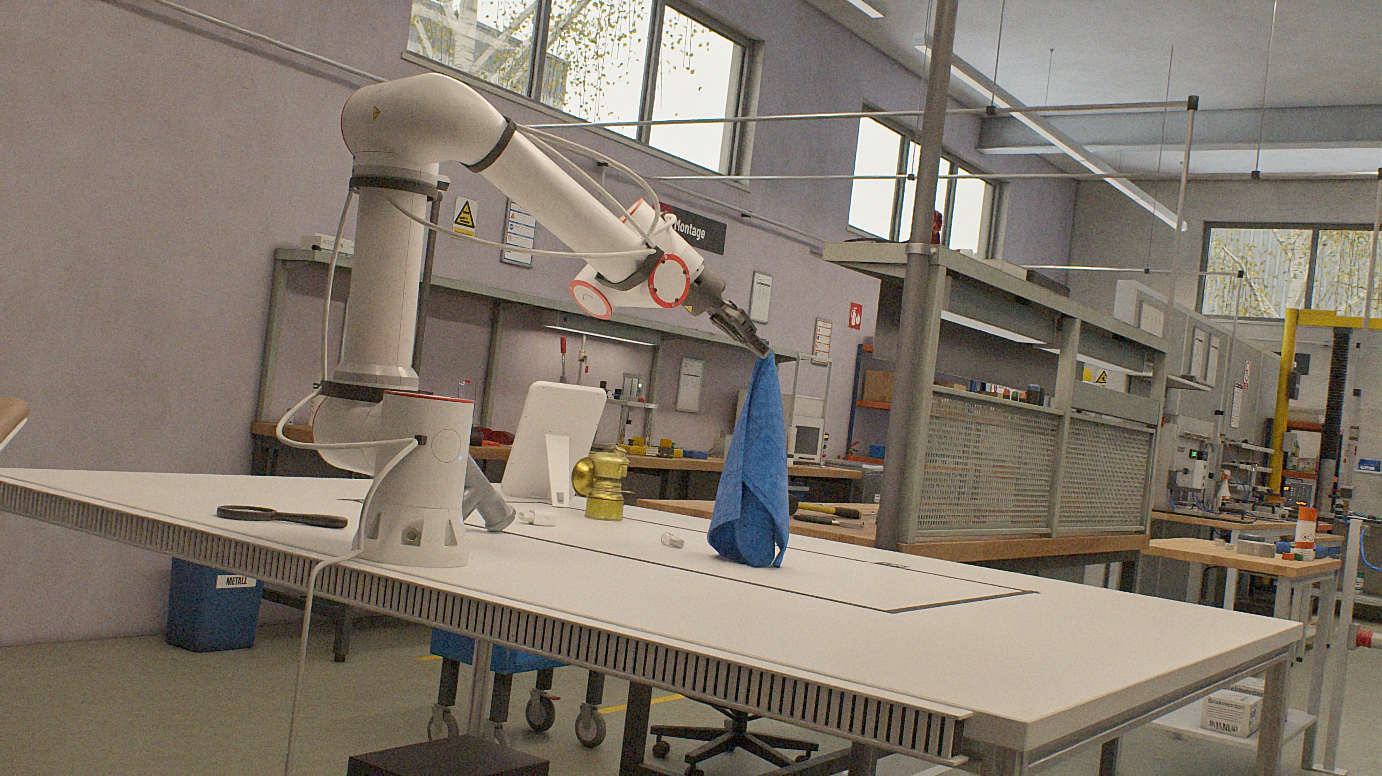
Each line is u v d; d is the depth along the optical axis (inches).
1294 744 225.80
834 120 369.30
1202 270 509.83
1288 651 85.16
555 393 108.34
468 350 258.45
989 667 54.44
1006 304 136.13
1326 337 479.93
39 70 184.23
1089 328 173.60
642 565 75.24
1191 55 358.16
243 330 215.46
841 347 384.25
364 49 230.90
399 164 68.73
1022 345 165.82
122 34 193.84
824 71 362.39
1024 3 332.28
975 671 53.08
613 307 77.96
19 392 185.86
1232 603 258.42
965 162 453.06
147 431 202.79
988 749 45.63
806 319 366.10
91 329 193.86
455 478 65.75
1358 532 207.62
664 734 168.83
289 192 220.53
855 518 140.90
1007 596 81.24
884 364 408.13
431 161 68.13
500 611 56.95
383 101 67.82
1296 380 378.69
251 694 176.61
